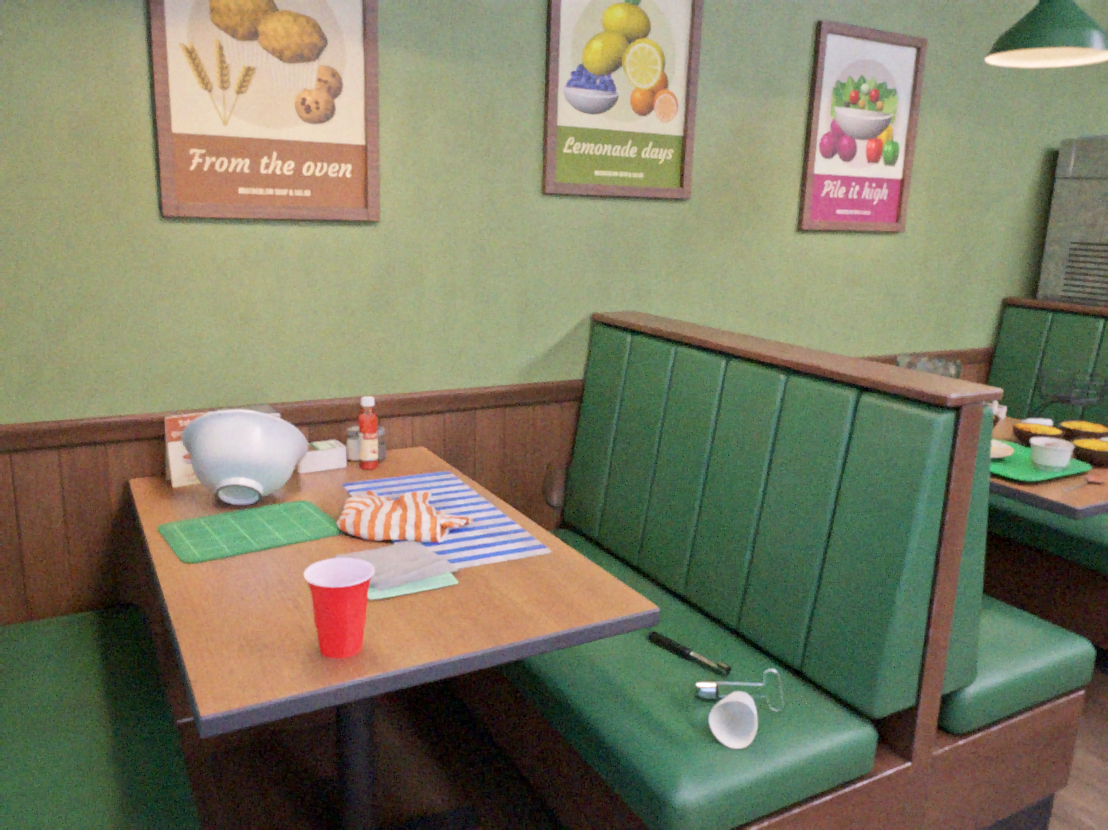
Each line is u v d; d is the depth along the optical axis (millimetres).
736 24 2532
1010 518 2875
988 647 1926
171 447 1912
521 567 1561
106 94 1807
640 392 2274
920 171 3035
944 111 3030
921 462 1555
